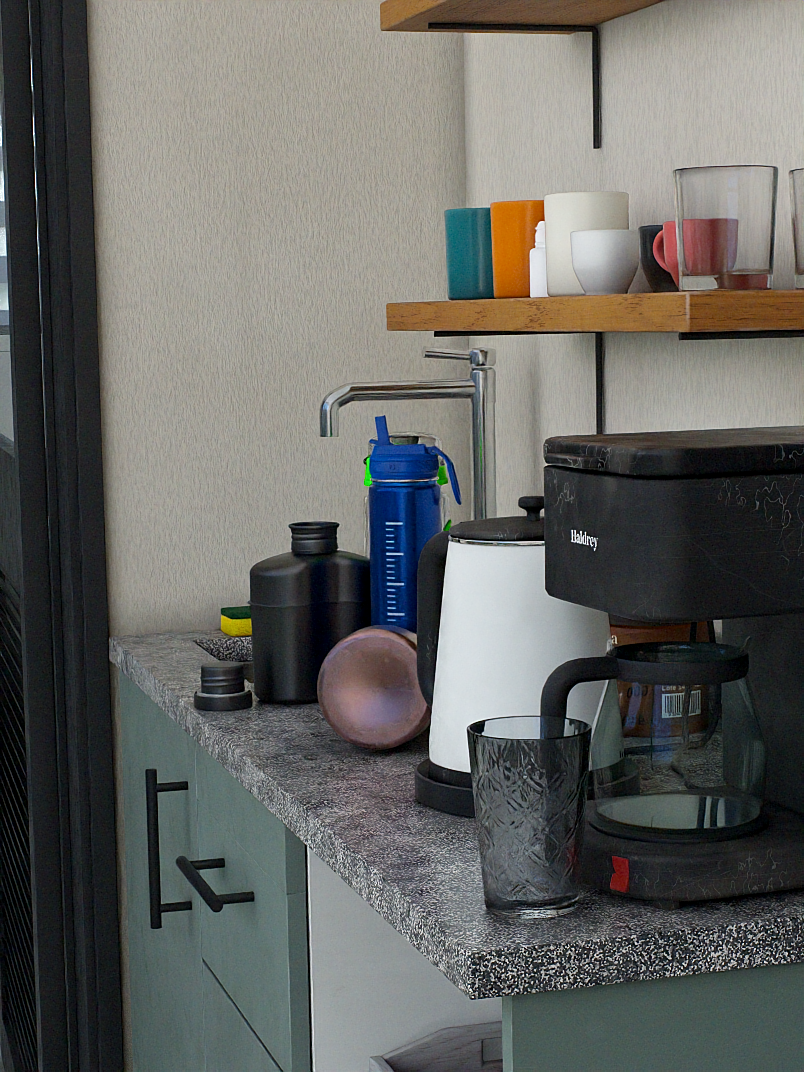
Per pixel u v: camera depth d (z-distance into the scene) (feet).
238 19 8.628
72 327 8.540
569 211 6.452
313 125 8.757
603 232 6.094
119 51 8.504
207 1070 7.208
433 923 4.491
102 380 8.607
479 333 7.447
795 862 4.601
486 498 8.166
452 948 4.367
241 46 8.642
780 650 4.875
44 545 9.118
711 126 6.657
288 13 8.684
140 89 8.542
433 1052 5.957
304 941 5.974
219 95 8.635
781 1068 4.527
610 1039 4.406
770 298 5.215
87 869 8.777
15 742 10.646
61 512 8.837
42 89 8.754
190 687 7.403
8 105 8.908
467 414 9.062
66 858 9.077
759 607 4.513
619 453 4.506
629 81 7.256
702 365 6.807
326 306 8.843
